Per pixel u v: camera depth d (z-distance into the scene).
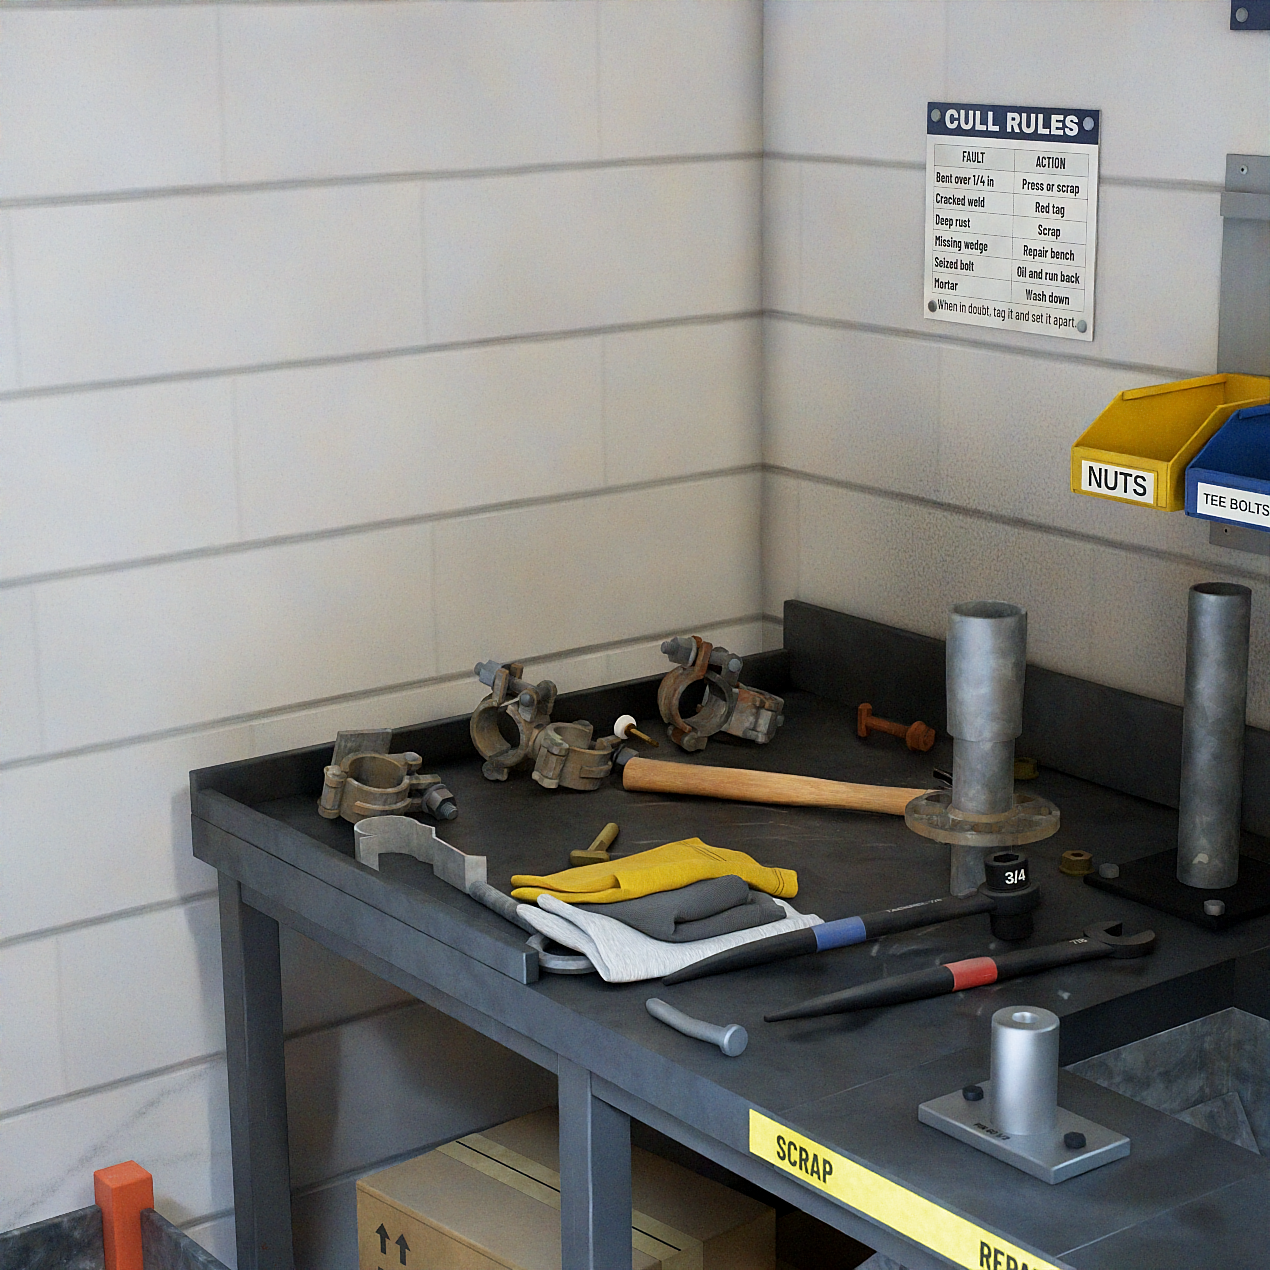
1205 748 2.074
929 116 2.451
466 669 2.553
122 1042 2.399
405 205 2.413
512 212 2.485
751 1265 2.275
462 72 2.423
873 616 2.628
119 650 2.322
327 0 2.325
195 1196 2.479
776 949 1.962
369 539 2.458
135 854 2.371
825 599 2.684
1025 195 2.369
